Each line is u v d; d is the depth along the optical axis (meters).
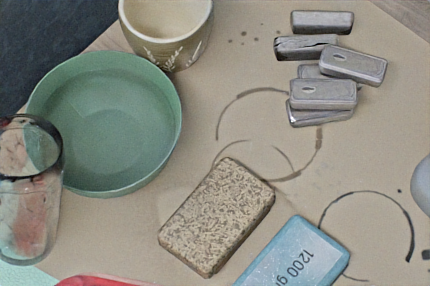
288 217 0.831
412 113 0.873
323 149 0.859
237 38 0.913
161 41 0.810
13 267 0.810
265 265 0.786
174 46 0.816
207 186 0.816
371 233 0.822
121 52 0.840
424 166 0.820
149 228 0.829
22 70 0.944
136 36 0.815
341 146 0.860
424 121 0.869
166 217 0.833
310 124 0.863
